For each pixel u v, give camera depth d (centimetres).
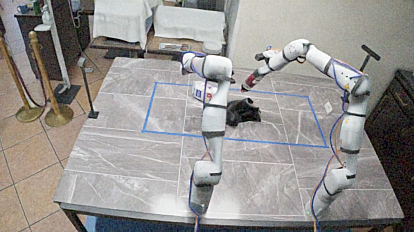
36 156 218.9
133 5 209.3
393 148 207.4
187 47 234.2
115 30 220.5
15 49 341.5
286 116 177.0
